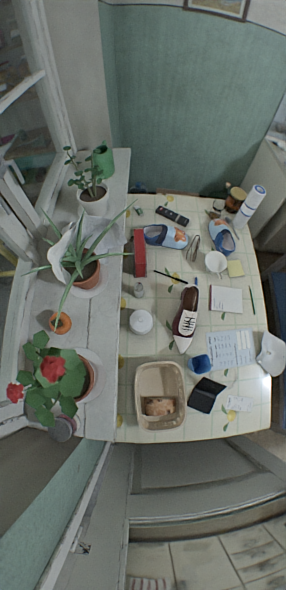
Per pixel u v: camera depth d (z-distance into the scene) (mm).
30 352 410
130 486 581
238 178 1557
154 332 760
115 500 482
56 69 505
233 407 660
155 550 735
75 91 624
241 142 1208
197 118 1080
